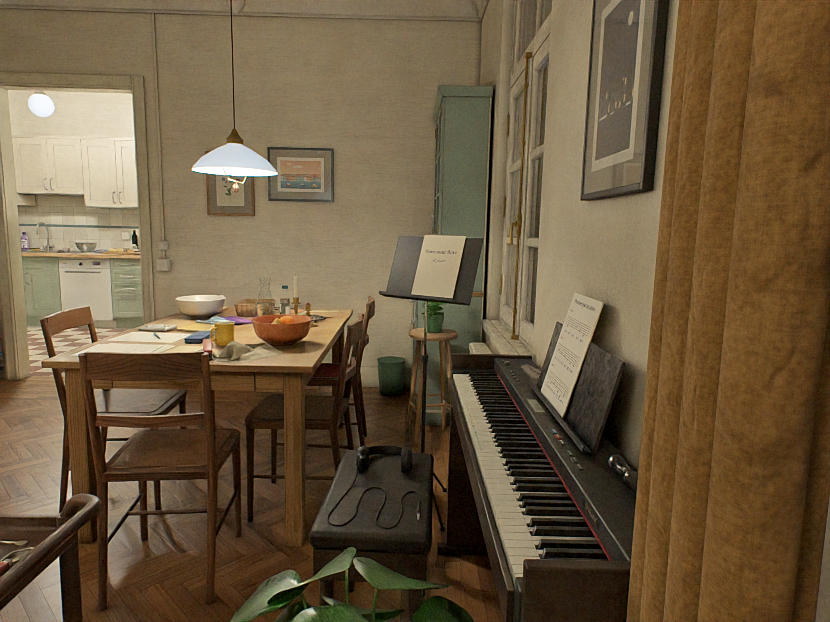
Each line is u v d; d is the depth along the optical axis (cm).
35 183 670.7
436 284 238.0
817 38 45.8
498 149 325.7
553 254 192.4
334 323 300.2
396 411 388.5
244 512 247.4
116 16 410.9
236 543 223.2
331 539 139.0
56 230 709.8
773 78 48.0
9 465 291.5
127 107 689.3
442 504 258.0
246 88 417.6
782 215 48.1
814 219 47.6
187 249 434.4
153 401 255.3
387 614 111.0
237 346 213.3
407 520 145.4
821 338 49.0
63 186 671.1
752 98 50.2
